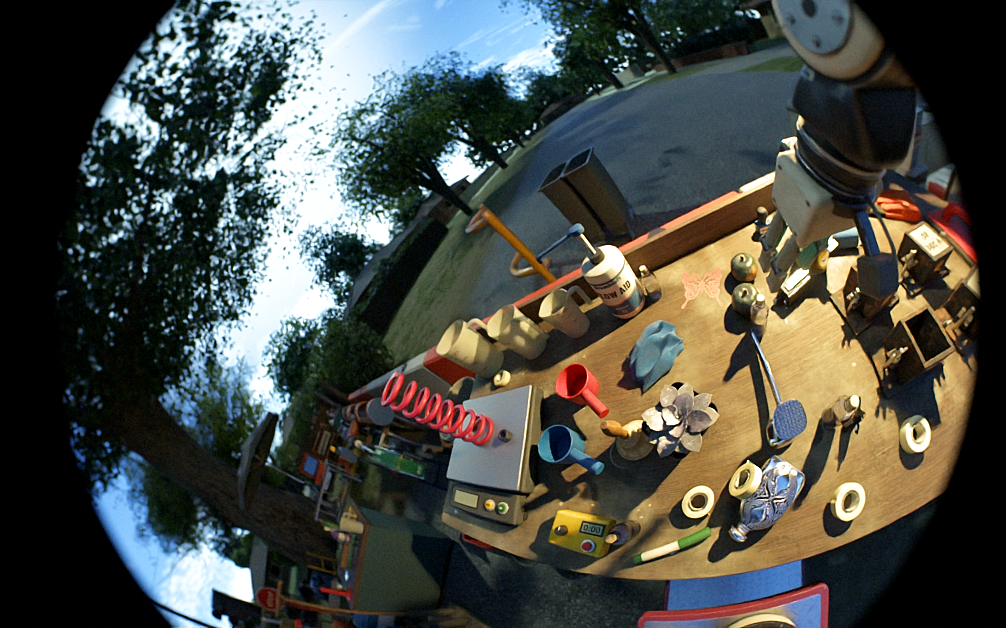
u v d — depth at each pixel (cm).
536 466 47.7
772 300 27.8
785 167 5.6
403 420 250.3
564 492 40.0
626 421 41.6
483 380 85.6
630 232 190.5
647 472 31.7
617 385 48.2
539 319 81.8
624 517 28.4
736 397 27.0
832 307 14.8
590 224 204.6
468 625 57.4
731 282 37.8
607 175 180.9
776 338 24.6
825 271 17.2
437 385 187.8
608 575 21.0
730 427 25.1
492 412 62.3
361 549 77.4
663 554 18.0
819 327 16.8
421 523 146.3
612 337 56.9
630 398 44.1
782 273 11.4
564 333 70.5
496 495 45.7
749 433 21.7
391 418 178.8
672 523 21.9
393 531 102.1
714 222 42.3
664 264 56.1
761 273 31.8
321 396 424.7
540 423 54.8
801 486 8.2
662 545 20.0
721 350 33.8
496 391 76.7
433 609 65.4
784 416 15.2
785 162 5.4
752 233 36.5
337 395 401.3
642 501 28.5
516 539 37.5
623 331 55.4
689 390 28.0
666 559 17.5
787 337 22.6
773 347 24.6
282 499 236.7
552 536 30.9
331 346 422.6
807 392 15.5
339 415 428.7
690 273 48.2
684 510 21.2
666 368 40.3
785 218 8.1
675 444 24.5
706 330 38.5
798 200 5.7
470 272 508.8
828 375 12.7
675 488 26.0
